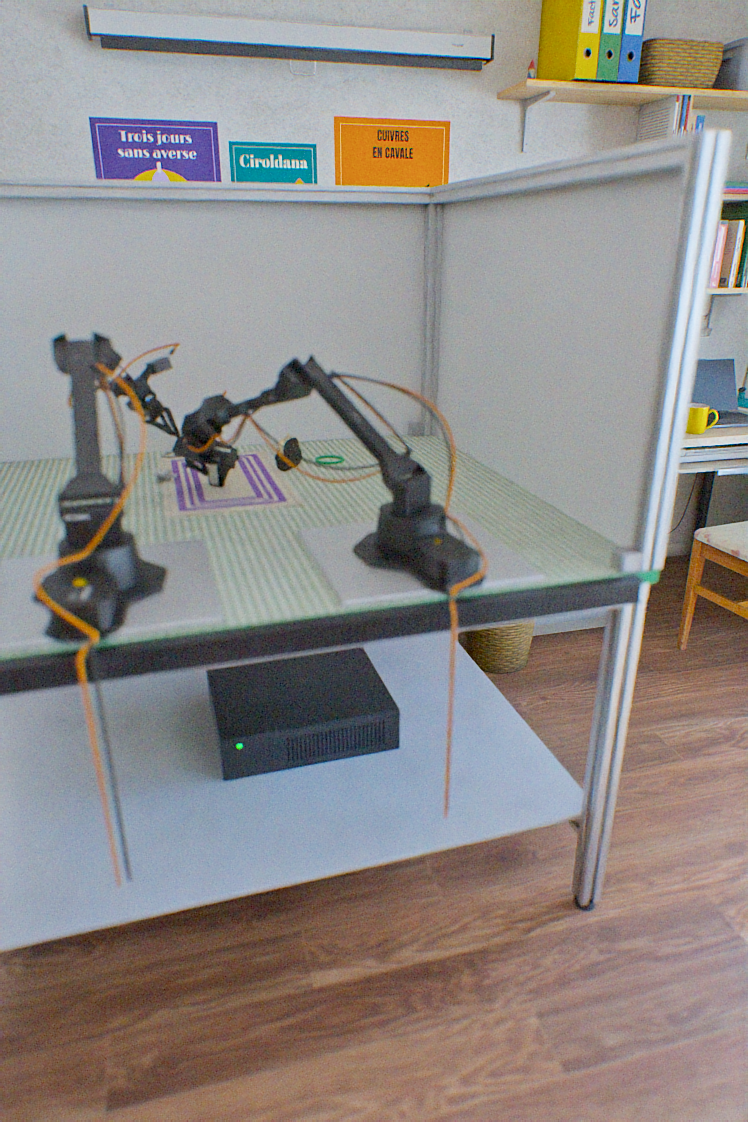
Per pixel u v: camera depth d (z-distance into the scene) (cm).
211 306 205.0
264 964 155.3
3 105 230.9
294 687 188.4
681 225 115.2
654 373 131.2
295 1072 134.9
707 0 272.2
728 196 279.0
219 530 154.7
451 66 252.8
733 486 356.6
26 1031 142.0
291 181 259.0
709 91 260.8
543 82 245.9
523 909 168.2
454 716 196.3
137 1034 141.5
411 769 176.3
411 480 135.0
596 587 129.3
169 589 125.6
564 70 248.9
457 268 205.0
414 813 162.5
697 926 163.9
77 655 107.7
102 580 115.7
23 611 118.0
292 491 178.3
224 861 149.8
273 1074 134.6
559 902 170.0
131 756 180.9
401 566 132.3
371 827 158.6
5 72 228.0
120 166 244.5
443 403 225.6
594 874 165.3
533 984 151.0
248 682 190.6
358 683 190.1
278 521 159.8
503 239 178.1
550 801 166.0
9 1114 128.4
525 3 257.4
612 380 143.1
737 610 251.2
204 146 248.6
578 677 259.4
